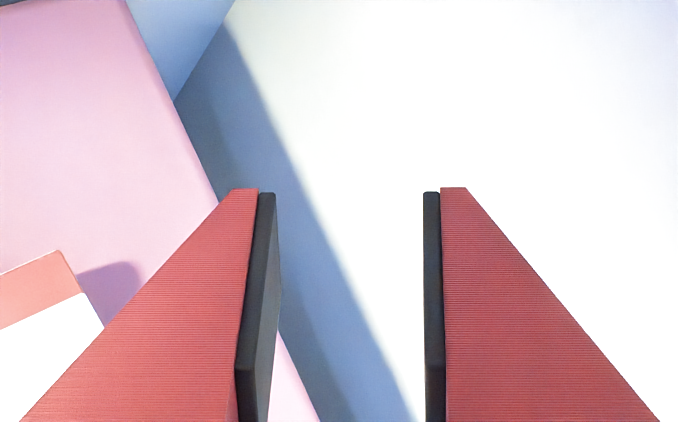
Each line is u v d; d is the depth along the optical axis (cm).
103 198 46.5
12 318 41.0
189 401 15.1
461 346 15.6
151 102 48.3
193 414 14.9
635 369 43.1
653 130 39.7
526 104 43.9
